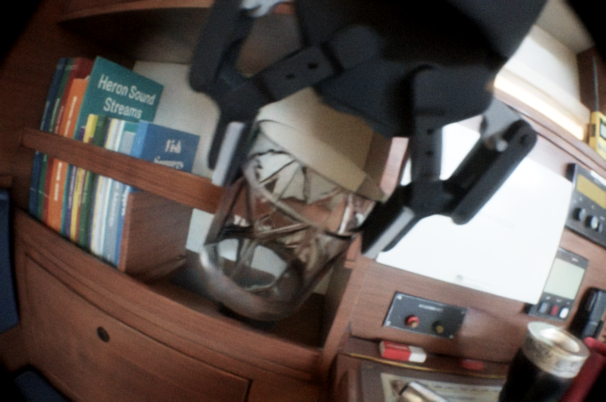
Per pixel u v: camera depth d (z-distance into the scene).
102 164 0.319
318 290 0.570
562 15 0.387
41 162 0.367
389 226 0.142
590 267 0.328
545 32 0.500
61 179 0.359
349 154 0.567
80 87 0.339
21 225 0.347
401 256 0.320
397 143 0.289
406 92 0.101
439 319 0.365
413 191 0.126
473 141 0.296
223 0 0.089
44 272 0.348
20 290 0.368
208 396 0.331
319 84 0.107
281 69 0.100
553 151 0.322
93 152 0.319
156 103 0.532
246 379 0.323
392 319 0.372
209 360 0.323
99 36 0.399
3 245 0.307
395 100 0.105
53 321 0.359
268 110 0.573
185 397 0.337
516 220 0.299
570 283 0.320
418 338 0.374
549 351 0.190
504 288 0.309
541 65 0.511
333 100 0.111
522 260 0.303
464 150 0.299
